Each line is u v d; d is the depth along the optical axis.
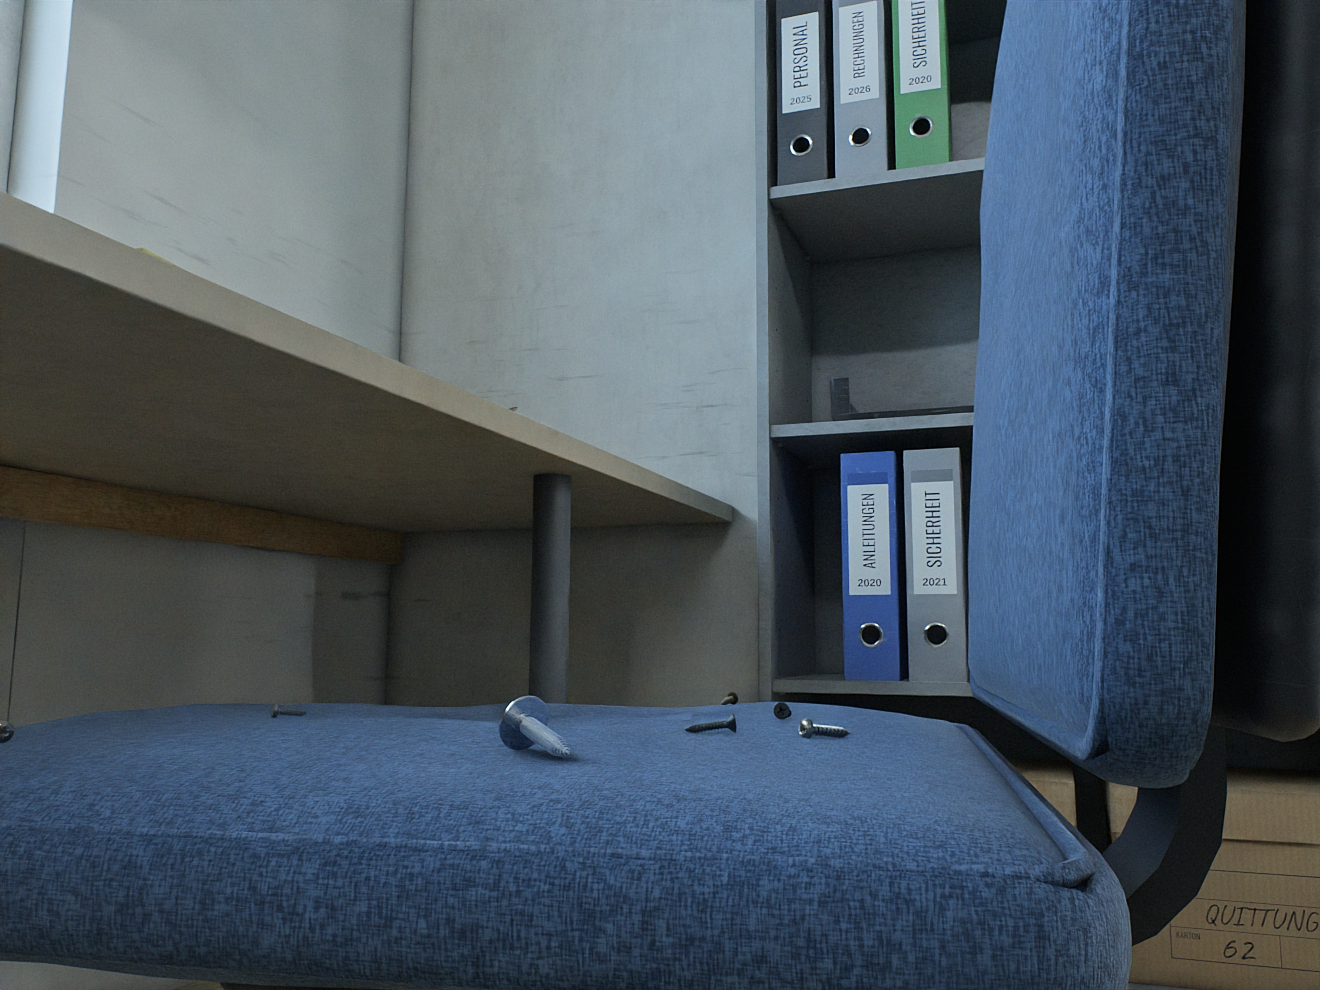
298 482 1.432
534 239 2.092
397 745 0.341
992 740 1.670
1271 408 0.268
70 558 1.418
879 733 0.427
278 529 1.759
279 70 1.854
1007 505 0.384
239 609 1.709
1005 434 0.390
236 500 1.620
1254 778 1.409
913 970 0.232
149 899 0.270
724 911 0.242
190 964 0.270
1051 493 0.313
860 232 1.727
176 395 0.925
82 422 1.042
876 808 0.280
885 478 1.490
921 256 1.809
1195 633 0.249
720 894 0.243
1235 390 0.289
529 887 0.252
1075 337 0.286
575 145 2.089
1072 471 0.288
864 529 1.491
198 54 1.675
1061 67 0.318
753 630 1.842
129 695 1.499
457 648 2.030
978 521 0.537
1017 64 0.496
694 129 2.007
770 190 1.598
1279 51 0.279
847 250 1.806
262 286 1.791
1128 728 0.252
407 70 2.236
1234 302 0.295
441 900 0.255
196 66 1.670
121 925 0.271
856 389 1.817
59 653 1.396
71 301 0.668
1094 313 0.279
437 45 2.233
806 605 1.731
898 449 1.637
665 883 0.247
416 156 2.214
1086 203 0.286
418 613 2.069
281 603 1.802
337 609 1.943
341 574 1.958
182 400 0.944
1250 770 1.502
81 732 0.380
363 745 0.339
